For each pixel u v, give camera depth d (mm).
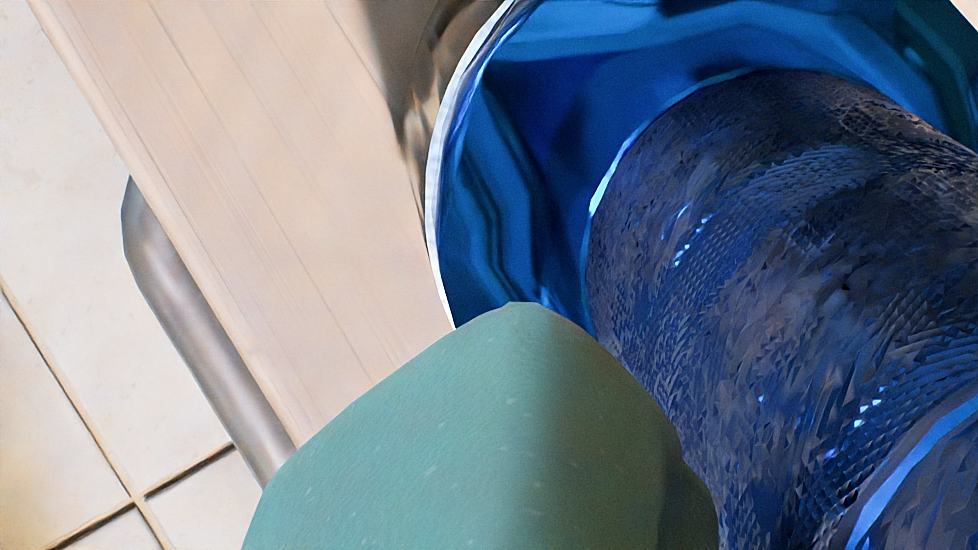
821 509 101
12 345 1102
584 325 186
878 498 94
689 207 146
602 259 162
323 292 231
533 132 183
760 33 183
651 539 93
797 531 103
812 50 184
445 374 101
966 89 185
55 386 1107
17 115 1082
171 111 227
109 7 225
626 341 150
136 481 1119
